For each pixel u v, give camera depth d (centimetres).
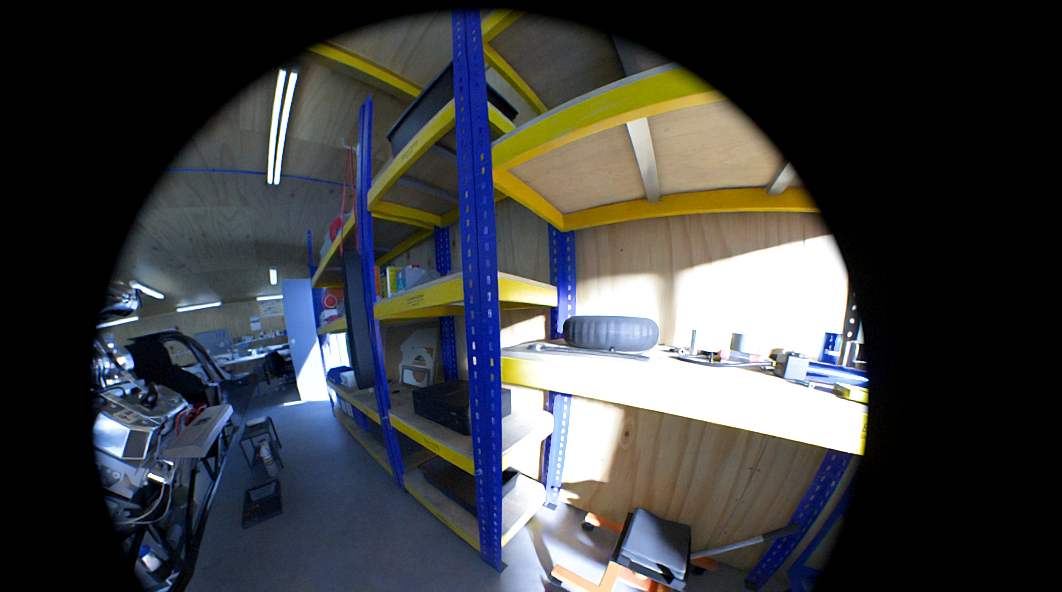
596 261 75.8
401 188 81.2
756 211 34.4
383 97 80.8
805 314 33.1
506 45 30.1
